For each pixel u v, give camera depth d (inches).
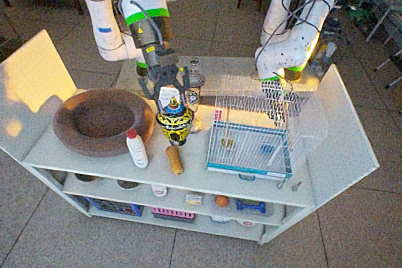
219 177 34.00
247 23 131.23
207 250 53.53
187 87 22.69
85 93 38.32
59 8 131.27
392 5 107.29
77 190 43.21
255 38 120.33
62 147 35.97
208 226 53.69
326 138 31.61
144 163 33.15
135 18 18.34
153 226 56.36
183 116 22.45
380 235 57.88
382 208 62.59
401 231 58.81
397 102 92.05
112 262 50.93
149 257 51.95
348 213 61.16
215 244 54.46
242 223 52.73
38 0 136.74
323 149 32.02
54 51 37.64
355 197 64.29
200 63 54.83
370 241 56.80
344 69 105.74
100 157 33.81
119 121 37.66
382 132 81.09
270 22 44.87
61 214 57.05
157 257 52.04
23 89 32.58
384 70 106.94
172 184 32.87
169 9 138.02
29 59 32.90
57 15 125.58
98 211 54.59
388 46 121.41
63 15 125.94
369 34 124.88
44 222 55.62
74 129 34.88
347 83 98.84
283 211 42.68
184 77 22.51
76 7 124.08
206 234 55.81
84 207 52.44
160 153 36.21
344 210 61.65
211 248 53.85
